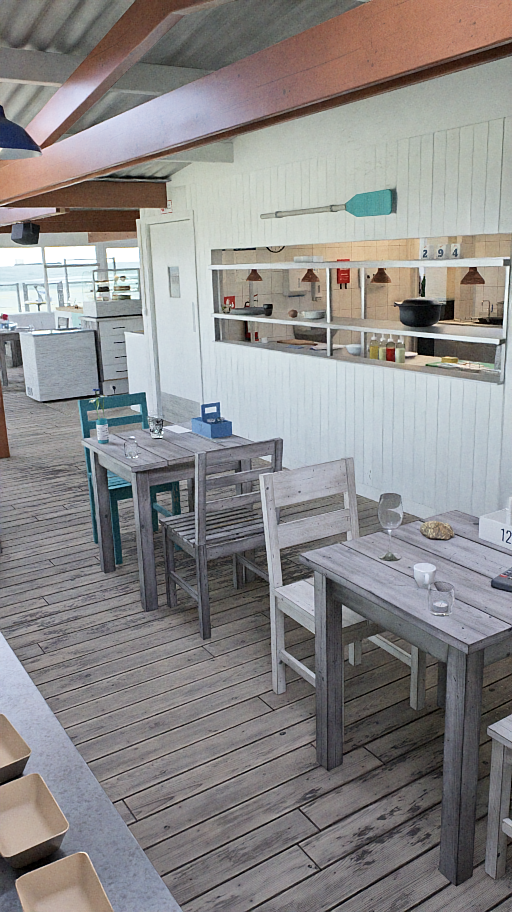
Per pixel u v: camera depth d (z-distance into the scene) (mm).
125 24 3203
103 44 3421
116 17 3606
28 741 1217
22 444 7176
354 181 4819
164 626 3512
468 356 8004
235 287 8359
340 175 4923
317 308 9027
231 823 2276
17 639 3442
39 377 9086
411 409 4728
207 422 3980
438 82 4116
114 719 2812
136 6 3092
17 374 11781
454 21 1737
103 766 2554
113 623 3560
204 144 2965
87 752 2628
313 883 2047
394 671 3066
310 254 8812
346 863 2110
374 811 2303
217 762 2553
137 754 2610
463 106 4002
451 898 1984
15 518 5085
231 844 2194
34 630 3520
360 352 5736
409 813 2290
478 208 4029
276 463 3317
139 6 3071
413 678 2779
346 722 2745
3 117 2601
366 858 2125
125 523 4913
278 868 2101
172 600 3689
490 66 3819
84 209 11619
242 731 2714
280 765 2527
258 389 6231
